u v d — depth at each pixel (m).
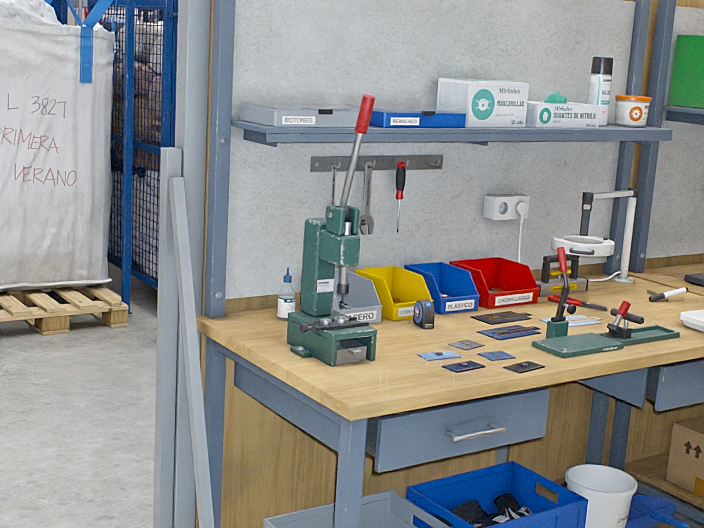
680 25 3.436
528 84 2.909
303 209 2.770
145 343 5.464
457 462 3.332
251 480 2.902
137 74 6.068
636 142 3.268
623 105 3.203
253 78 2.608
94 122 5.718
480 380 2.294
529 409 2.413
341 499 2.192
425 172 2.972
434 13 2.874
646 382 2.706
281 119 2.454
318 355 2.364
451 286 2.989
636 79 3.335
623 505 3.021
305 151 2.736
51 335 5.502
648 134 3.157
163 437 2.741
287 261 2.776
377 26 2.780
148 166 6.034
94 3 6.453
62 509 3.548
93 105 5.694
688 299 3.191
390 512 2.861
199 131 2.606
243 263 2.702
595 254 2.928
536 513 2.766
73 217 5.691
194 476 2.807
